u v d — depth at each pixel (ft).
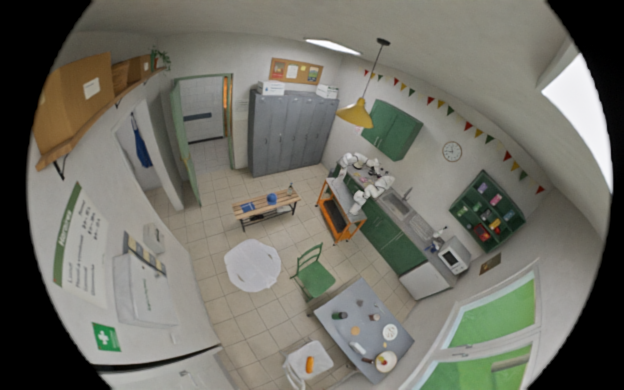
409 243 7.153
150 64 2.199
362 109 3.672
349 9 1.500
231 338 4.239
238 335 4.441
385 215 8.098
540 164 2.392
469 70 1.611
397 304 6.911
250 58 6.823
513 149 3.665
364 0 1.094
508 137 3.749
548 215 1.980
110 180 1.643
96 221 1.025
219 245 7.155
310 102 9.506
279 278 6.904
